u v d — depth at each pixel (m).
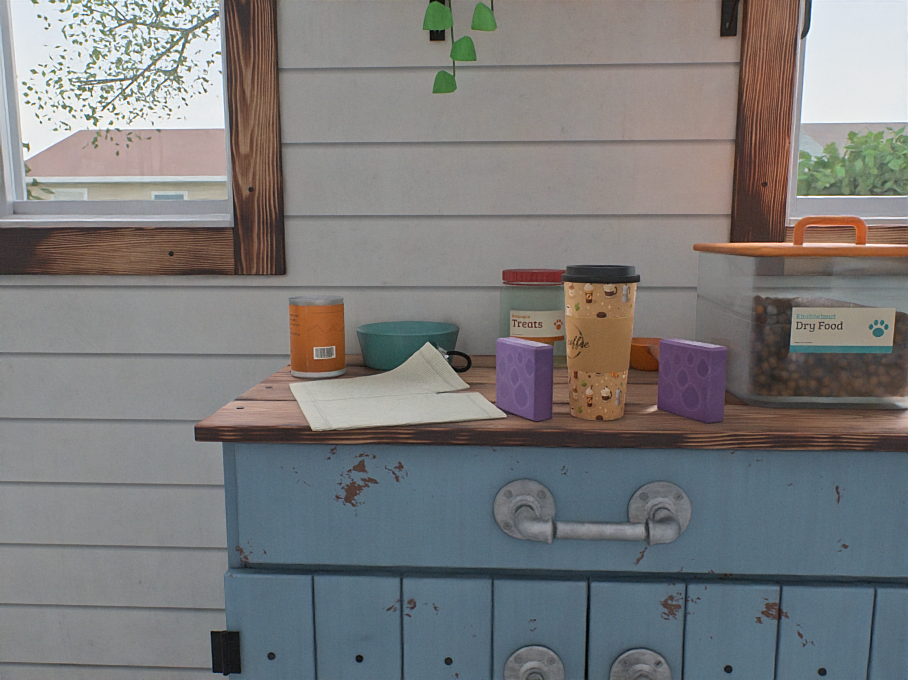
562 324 1.063
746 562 0.758
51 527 1.272
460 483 0.762
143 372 1.222
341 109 1.143
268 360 1.208
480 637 0.786
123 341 1.216
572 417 0.781
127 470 1.250
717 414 0.756
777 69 1.084
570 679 0.788
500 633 0.785
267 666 0.804
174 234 1.166
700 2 1.093
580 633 0.780
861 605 0.759
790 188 1.127
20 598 1.295
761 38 1.078
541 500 0.755
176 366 1.218
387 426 0.746
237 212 1.156
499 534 0.768
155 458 1.244
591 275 0.739
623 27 1.104
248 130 1.137
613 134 1.127
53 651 1.307
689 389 0.769
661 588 0.768
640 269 1.155
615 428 0.737
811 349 0.802
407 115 1.139
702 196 1.134
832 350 0.801
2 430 1.251
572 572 0.792
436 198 1.156
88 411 1.238
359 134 1.147
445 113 1.136
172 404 1.228
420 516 0.769
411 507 0.768
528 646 0.782
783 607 0.764
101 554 1.275
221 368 1.214
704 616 0.770
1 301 1.217
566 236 1.154
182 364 1.217
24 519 1.273
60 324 1.218
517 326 1.056
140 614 1.288
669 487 0.745
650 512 0.742
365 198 1.161
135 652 1.299
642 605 0.771
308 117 1.148
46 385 1.235
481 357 1.159
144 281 1.200
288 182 1.164
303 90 1.142
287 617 0.795
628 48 1.108
